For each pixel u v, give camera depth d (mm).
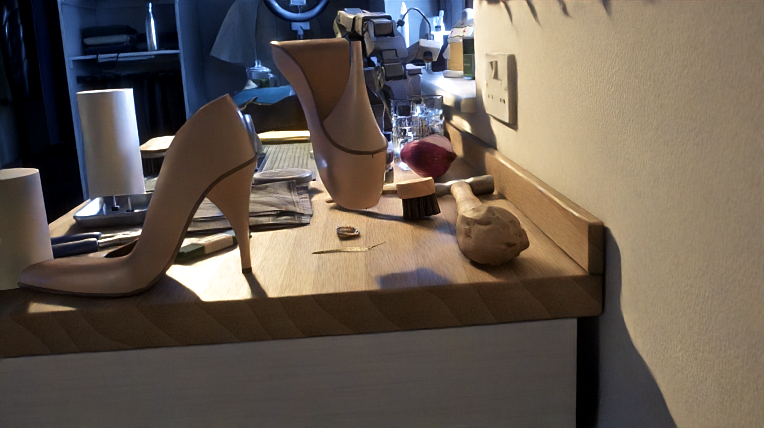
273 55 755
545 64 774
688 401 485
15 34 4000
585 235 629
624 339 597
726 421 434
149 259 638
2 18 3974
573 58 680
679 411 500
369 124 695
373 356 636
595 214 649
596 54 618
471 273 651
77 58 4021
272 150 1469
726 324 428
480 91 1145
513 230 659
